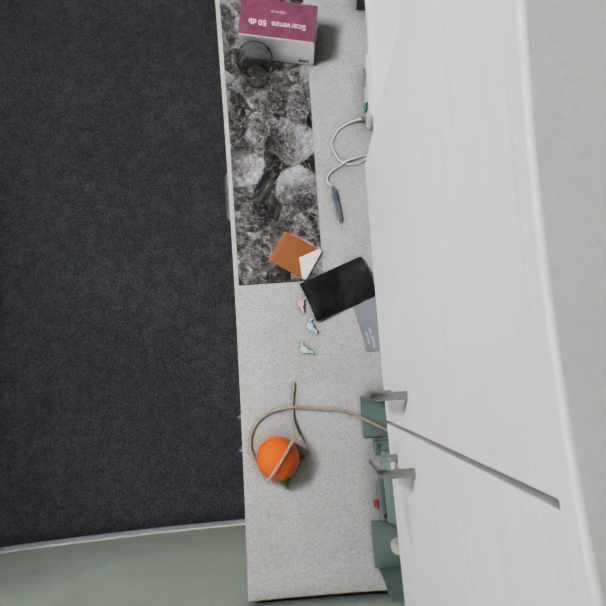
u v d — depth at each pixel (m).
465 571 0.451
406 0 0.526
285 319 1.443
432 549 0.574
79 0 2.499
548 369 0.227
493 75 0.313
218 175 2.411
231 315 2.335
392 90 0.616
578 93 0.235
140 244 2.370
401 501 0.757
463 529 0.444
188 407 2.286
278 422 1.410
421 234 0.510
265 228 1.472
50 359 2.308
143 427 2.275
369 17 0.908
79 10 2.494
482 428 0.370
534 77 0.236
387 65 0.898
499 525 0.355
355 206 1.483
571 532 0.222
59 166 2.409
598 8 0.239
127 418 2.279
